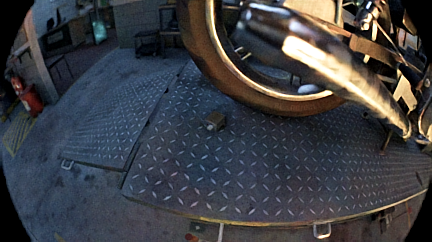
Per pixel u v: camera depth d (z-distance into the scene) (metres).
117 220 0.769
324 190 0.381
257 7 0.168
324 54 0.178
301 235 0.772
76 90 1.670
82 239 0.602
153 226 0.790
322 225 0.788
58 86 1.764
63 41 2.780
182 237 0.767
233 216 0.340
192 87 0.671
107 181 0.940
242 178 0.411
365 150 0.483
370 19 0.165
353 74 0.188
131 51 2.483
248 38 0.190
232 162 0.443
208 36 0.374
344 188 0.378
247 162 0.445
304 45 0.174
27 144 0.959
